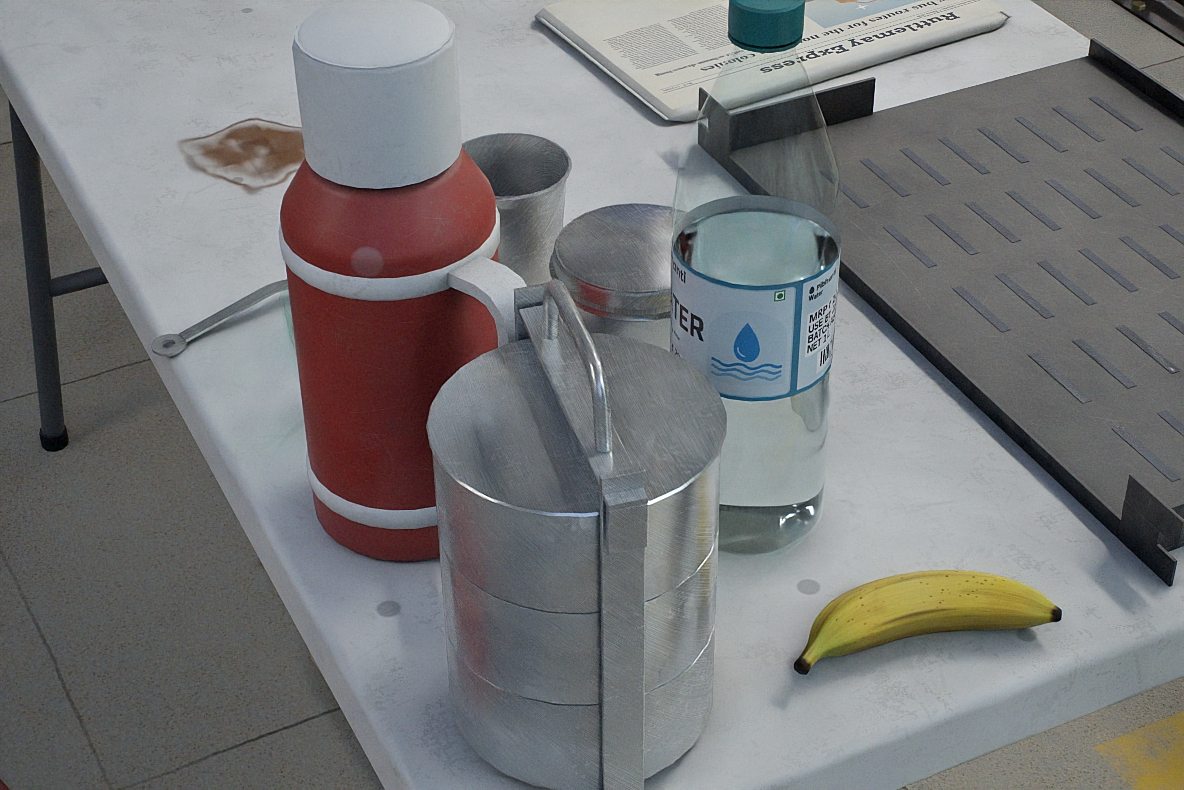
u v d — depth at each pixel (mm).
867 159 1331
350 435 983
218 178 1327
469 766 918
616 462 802
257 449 1102
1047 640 978
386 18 910
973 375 1143
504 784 909
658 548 825
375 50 887
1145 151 1335
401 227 917
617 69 1423
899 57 1449
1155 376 1140
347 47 889
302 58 892
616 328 1061
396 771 924
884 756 936
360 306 934
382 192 916
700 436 838
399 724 939
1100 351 1159
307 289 945
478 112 1393
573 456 824
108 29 1496
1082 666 969
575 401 834
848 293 1214
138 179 1327
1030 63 1439
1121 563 1021
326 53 886
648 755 893
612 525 788
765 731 933
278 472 1086
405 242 918
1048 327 1179
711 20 1471
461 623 872
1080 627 985
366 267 920
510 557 823
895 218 1274
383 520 1007
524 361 879
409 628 990
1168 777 1894
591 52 1445
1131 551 1028
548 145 1172
